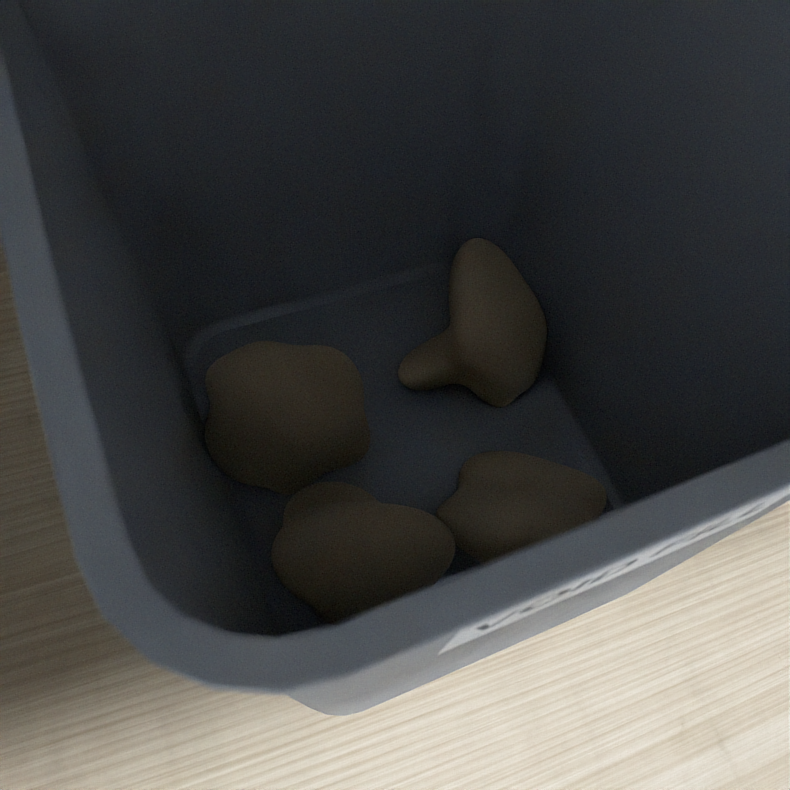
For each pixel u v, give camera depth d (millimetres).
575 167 396
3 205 154
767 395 321
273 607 394
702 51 295
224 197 392
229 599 240
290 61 343
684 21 298
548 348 479
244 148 372
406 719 384
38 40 266
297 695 224
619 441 437
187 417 347
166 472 207
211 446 389
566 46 371
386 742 377
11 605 379
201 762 360
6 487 408
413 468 445
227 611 223
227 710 373
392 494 435
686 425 377
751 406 332
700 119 307
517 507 384
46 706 360
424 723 384
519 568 134
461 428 462
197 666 118
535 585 133
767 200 289
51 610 382
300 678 119
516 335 420
